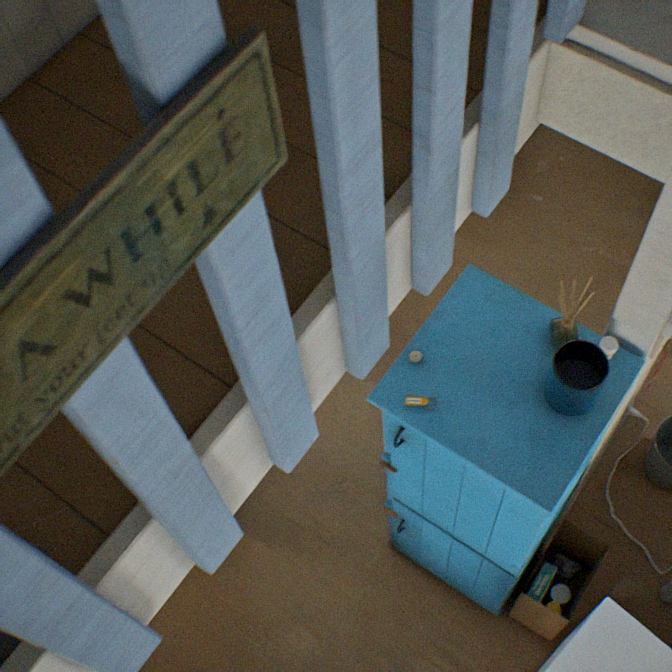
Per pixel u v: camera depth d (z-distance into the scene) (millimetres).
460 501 2520
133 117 1625
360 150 1093
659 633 3377
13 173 621
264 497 3713
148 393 956
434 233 1514
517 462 2133
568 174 4401
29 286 671
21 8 1591
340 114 998
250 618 3485
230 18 1731
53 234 671
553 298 4081
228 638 3453
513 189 4374
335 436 3823
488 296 2347
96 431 904
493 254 4206
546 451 2142
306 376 1465
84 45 1720
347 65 952
